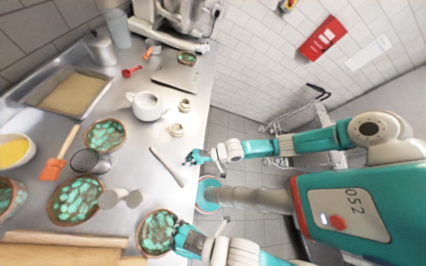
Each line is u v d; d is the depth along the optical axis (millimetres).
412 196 133
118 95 466
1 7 227
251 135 1900
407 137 170
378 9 669
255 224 1308
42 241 218
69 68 398
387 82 1114
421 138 808
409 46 809
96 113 402
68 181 271
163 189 393
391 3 633
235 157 352
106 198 257
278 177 1754
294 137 352
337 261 1185
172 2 548
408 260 129
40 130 311
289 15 787
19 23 263
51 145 309
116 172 356
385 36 784
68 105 362
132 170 378
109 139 382
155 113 441
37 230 232
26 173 262
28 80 307
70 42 408
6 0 230
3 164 240
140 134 440
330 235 221
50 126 326
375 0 636
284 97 1534
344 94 1344
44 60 344
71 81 395
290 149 360
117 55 547
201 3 584
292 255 1298
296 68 1154
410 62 908
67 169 304
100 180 306
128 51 586
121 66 530
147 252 280
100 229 282
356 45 877
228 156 353
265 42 981
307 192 283
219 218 1197
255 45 1015
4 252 176
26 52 294
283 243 1326
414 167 137
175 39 697
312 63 1080
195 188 437
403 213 136
